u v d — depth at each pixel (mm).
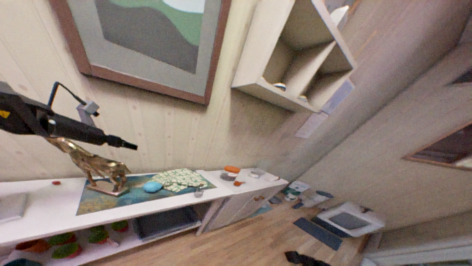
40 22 234
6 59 249
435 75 973
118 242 653
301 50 454
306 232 1330
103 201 383
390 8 489
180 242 995
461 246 772
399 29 584
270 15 309
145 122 444
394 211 1288
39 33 242
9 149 352
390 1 468
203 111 501
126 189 428
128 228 739
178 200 449
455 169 993
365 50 597
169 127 494
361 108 1051
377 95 991
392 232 1286
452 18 671
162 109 434
